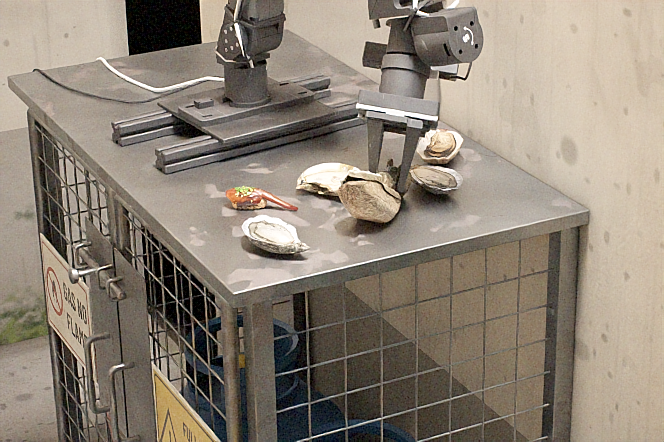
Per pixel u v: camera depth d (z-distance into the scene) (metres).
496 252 2.323
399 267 1.981
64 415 2.795
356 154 2.273
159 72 2.609
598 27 1.993
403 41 2.045
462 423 2.520
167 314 3.709
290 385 2.730
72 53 3.532
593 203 2.078
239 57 2.285
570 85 2.072
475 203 2.110
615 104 1.993
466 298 2.429
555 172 2.144
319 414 2.715
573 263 2.131
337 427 2.447
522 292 2.280
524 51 2.153
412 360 2.632
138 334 2.273
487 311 2.380
